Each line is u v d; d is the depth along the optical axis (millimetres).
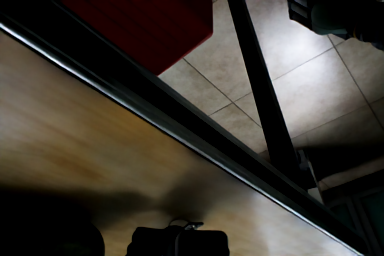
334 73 1239
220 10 990
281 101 1337
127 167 214
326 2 517
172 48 521
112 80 167
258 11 1004
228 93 1273
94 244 243
